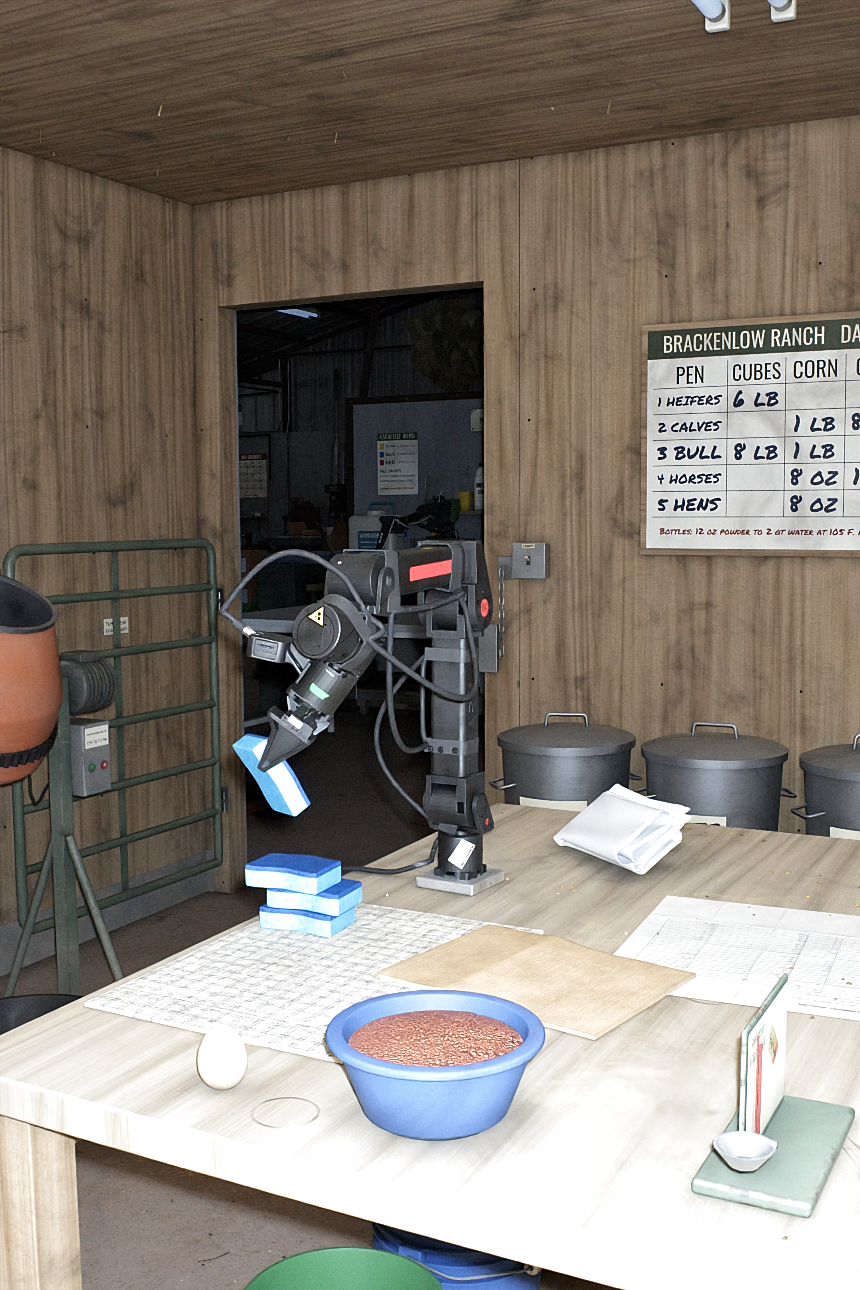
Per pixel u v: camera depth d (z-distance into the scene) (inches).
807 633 144.51
